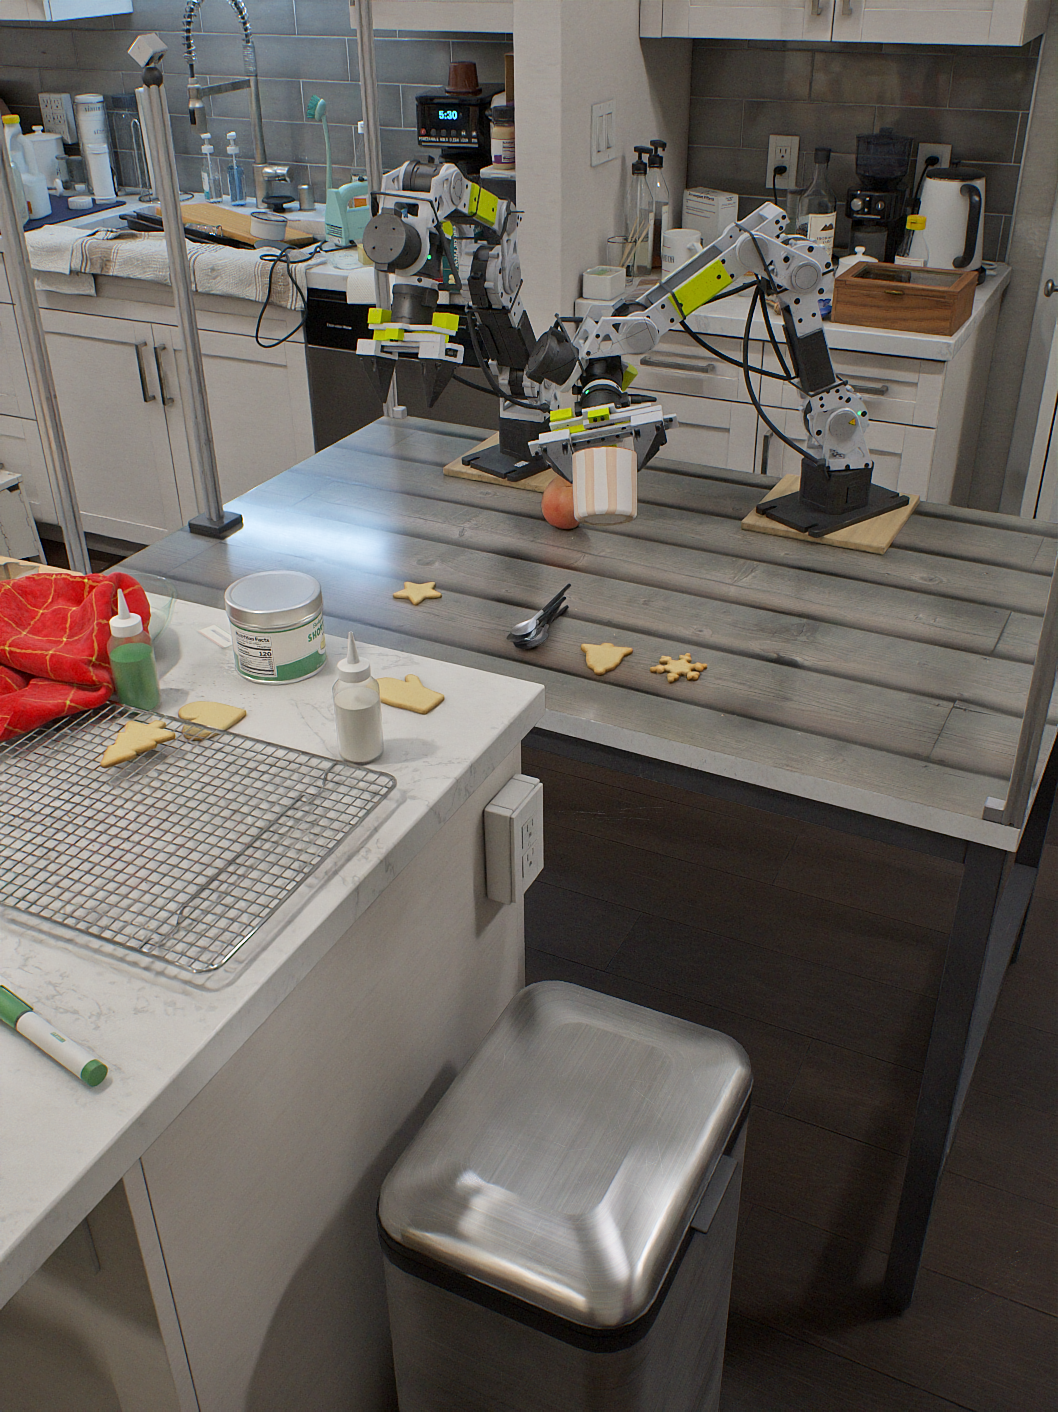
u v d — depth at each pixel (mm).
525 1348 1184
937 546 1970
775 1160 2029
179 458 3533
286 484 2219
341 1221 1322
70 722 1389
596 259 2864
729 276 1821
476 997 1513
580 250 2783
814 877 2609
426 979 1379
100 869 1176
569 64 2556
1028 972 2371
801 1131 2075
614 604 1825
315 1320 1318
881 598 1828
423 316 1772
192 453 3512
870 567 1912
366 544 2008
